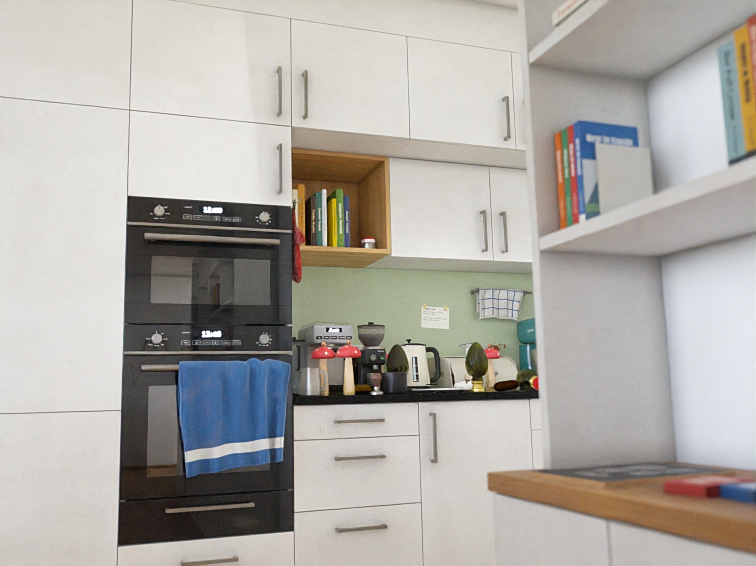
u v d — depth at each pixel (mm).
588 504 966
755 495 824
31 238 2536
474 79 3237
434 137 3127
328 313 3511
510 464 3022
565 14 1262
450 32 3235
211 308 2707
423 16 3201
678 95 1345
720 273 1241
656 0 1129
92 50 2699
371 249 3222
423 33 3188
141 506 2529
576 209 1261
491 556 2934
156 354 2632
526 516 1113
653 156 1402
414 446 2893
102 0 2738
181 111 2777
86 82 2675
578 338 1288
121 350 2581
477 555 2915
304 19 3008
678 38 1254
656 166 1394
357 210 3639
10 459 2416
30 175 2565
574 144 1274
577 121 1266
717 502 844
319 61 2999
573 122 1353
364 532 2776
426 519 2866
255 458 2618
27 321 2494
